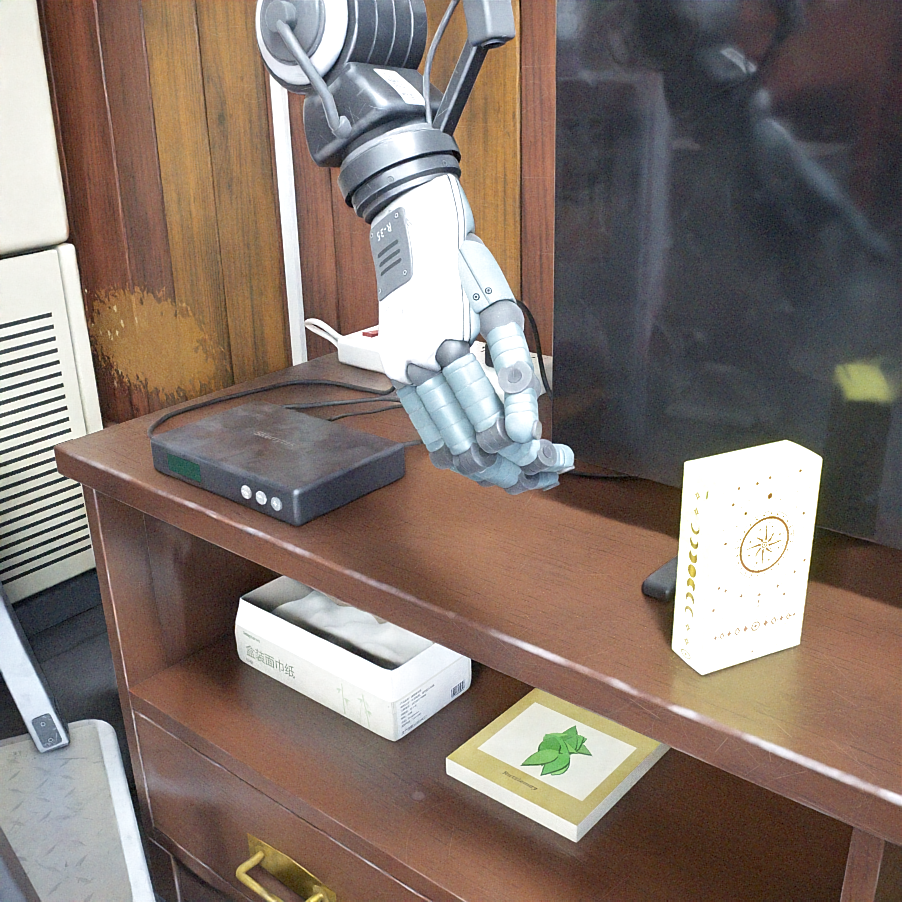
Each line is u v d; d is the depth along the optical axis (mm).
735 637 606
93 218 1659
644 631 653
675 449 720
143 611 1057
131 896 987
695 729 575
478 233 1162
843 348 620
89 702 1537
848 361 621
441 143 526
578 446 774
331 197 1300
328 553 761
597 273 717
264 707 1031
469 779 913
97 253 1682
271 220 1381
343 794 910
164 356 1647
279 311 1428
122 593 1032
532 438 484
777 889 795
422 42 553
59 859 1033
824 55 575
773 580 603
